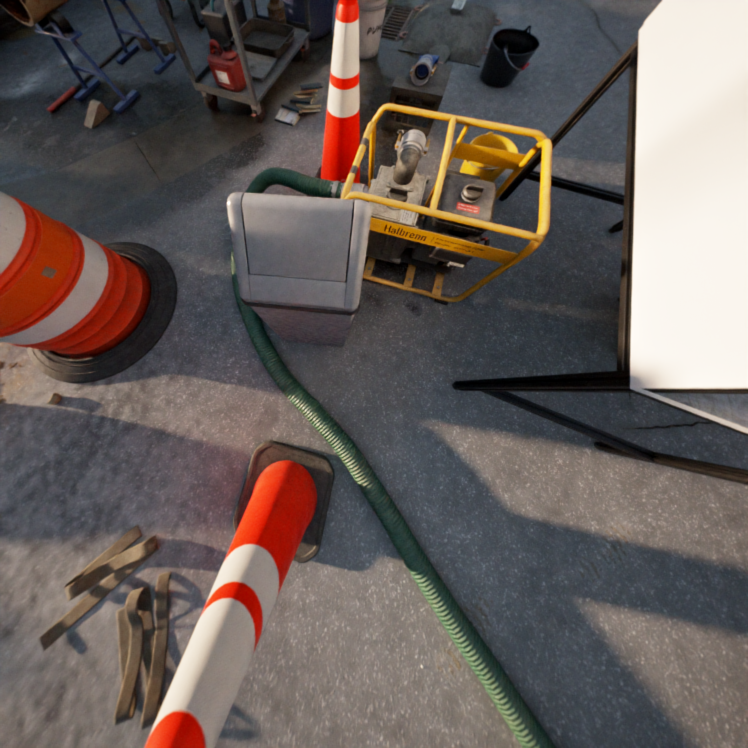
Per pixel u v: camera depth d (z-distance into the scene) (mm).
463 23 2050
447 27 2048
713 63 558
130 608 928
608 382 527
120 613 960
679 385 405
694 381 390
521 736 778
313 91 1902
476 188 936
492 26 2213
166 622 947
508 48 1910
